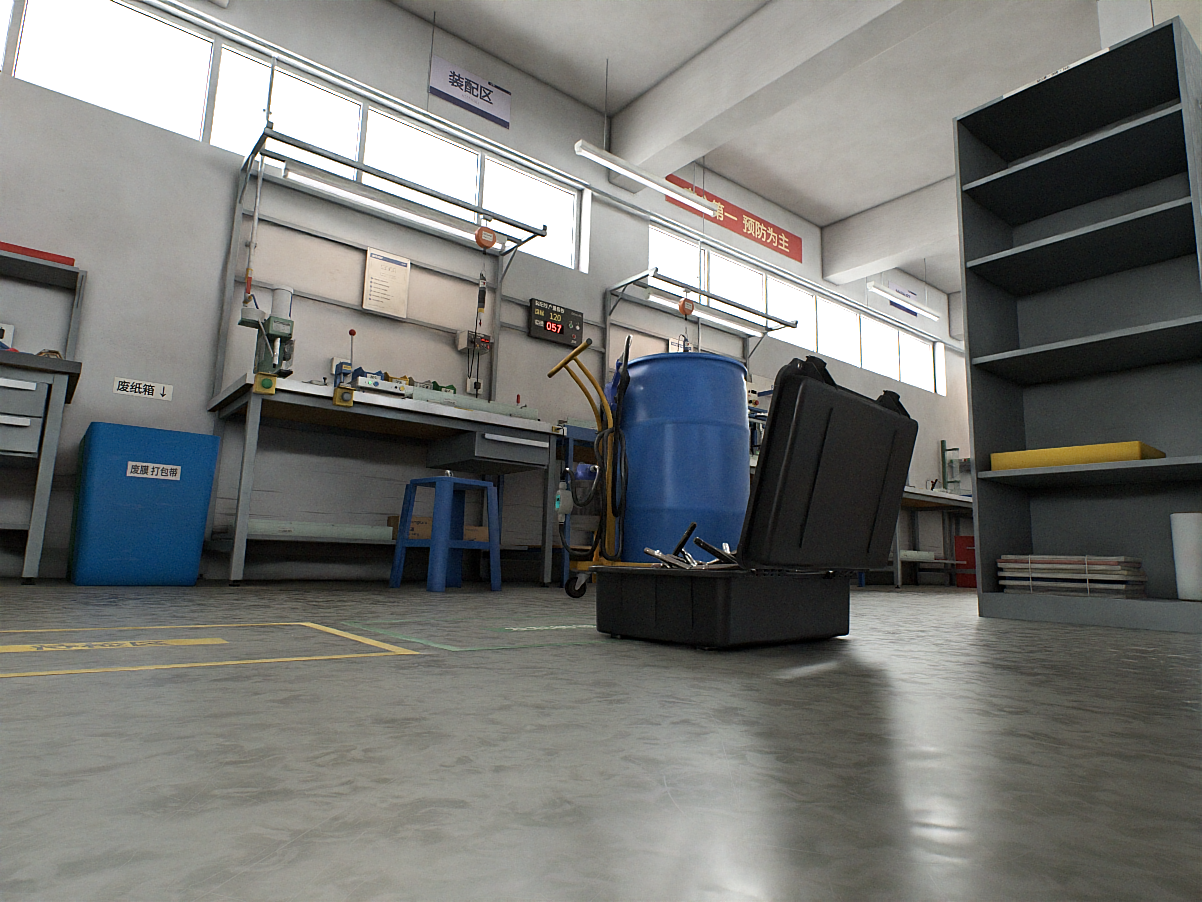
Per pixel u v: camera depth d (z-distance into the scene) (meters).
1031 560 2.222
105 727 0.539
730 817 0.389
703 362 2.643
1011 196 2.500
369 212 3.849
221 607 1.681
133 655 0.899
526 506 4.324
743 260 6.083
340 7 3.916
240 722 0.568
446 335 4.108
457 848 0.336
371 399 3.006
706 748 0.534
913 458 7.293
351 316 3.770
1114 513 2.351
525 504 4.321
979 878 0.322
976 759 0.527
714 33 4.272
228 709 0.613
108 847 0.325
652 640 1.264
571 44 4.401
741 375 2.759
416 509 3.882
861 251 6.300
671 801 0.412
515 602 2.230
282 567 3.426
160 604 1.712
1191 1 2.370
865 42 3.619
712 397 2.614
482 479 4.103
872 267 6.309
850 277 6.541
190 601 1.838
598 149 4.345
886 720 0.654
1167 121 2.063
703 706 0.691
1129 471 2.069
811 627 1.304
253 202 3.521
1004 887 0.313
